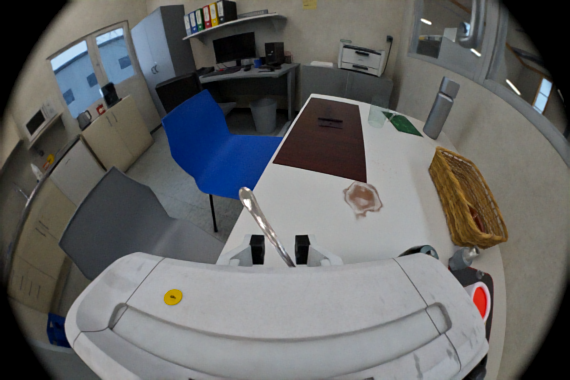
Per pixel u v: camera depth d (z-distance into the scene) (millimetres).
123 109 1251
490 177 258
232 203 1218
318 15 974
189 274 65
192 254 519
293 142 418
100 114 970
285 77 1575
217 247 521
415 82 787
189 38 1221
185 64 1551
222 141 855
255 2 928
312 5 884
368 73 1078
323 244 254
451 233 233
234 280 66
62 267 588
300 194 316
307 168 355
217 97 1914
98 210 303
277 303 56
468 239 183
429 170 346
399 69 1048
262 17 963
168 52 1208
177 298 51
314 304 55
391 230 260
